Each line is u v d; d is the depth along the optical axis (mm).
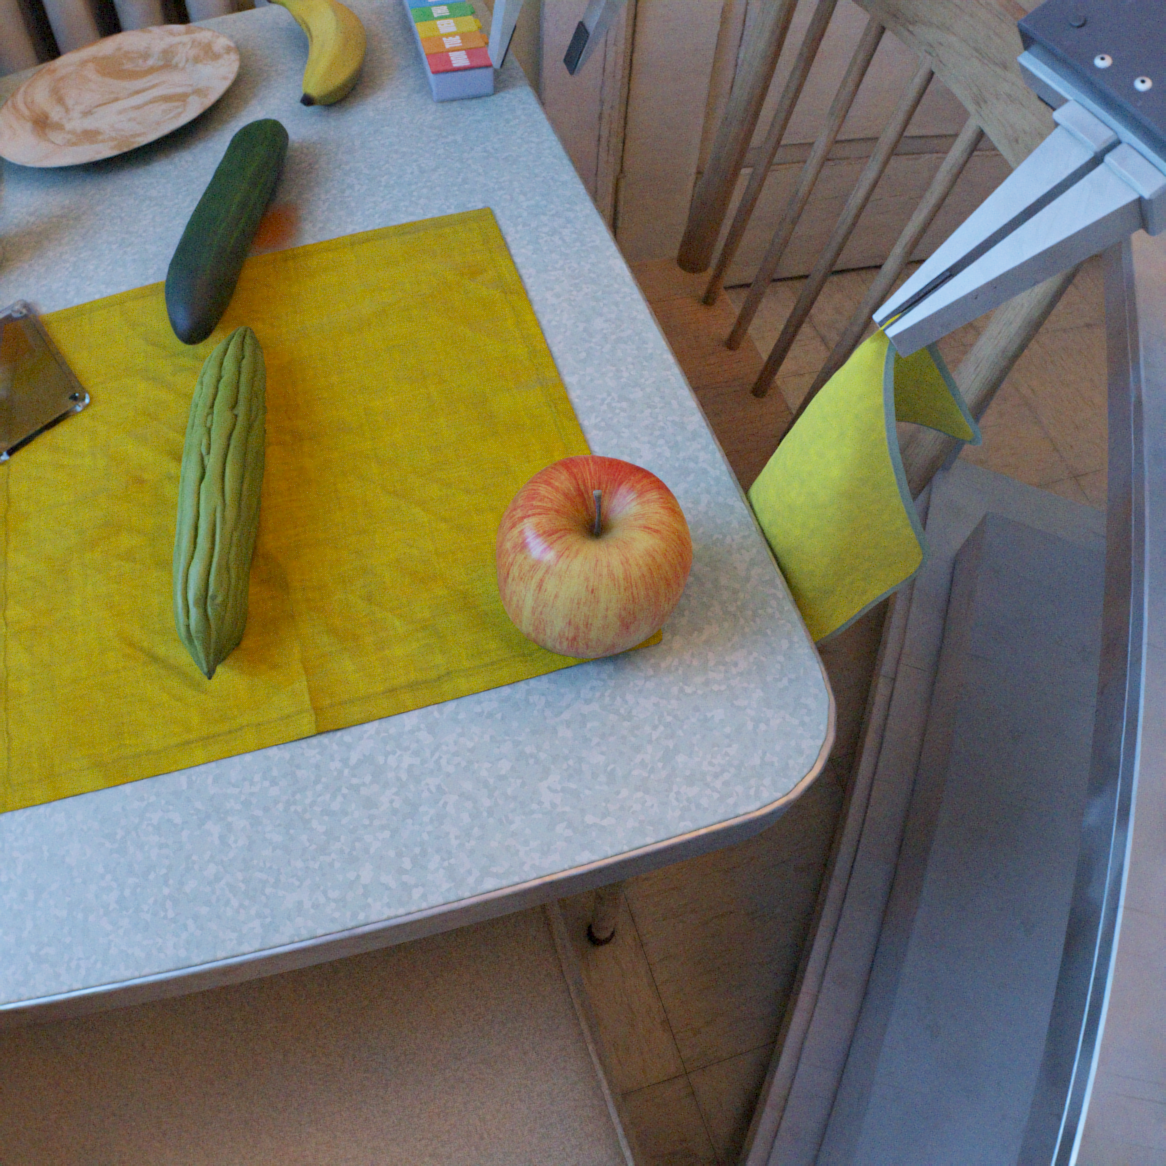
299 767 353
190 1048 534
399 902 331
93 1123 495
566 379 452
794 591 424
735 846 1093
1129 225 276
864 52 592
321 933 323
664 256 1420
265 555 395
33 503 404
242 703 363
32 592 382
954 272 302
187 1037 536
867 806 972
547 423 437
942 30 513
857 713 1182
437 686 372
